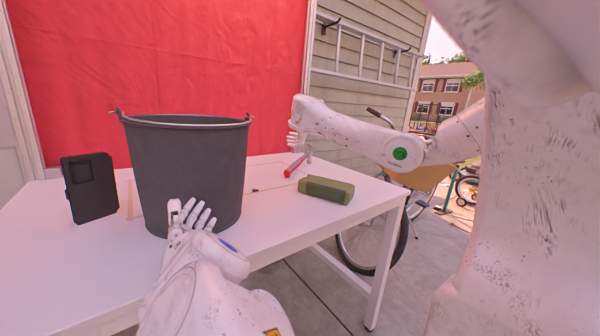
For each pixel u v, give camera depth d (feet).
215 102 3.541
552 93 0.213
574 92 0.214
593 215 0.576
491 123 0.675
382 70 7.408
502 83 0.218
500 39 0.188
